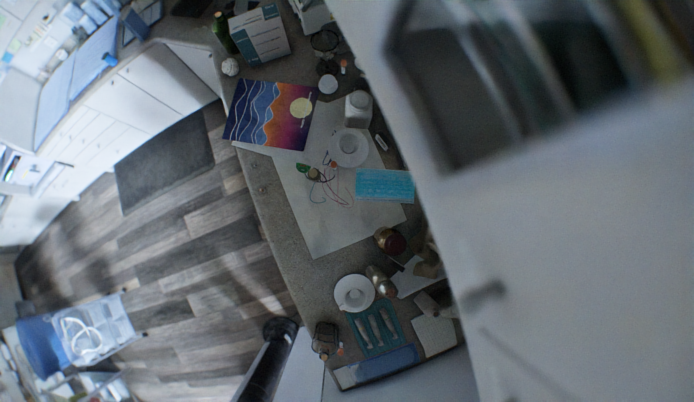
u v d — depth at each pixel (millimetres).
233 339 1640
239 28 598
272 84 799
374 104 797
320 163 771
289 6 768
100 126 1115
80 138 1058
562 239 74
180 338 1634
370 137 790
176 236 1675
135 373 1601
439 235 286
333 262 773
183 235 1676
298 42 808
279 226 777
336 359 756
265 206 780
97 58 788
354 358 757
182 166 1686
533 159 78
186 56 1008
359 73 802
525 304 110
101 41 792
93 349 952
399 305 766
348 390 751
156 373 1608
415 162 277
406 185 782
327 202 780
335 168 748
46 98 790
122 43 801
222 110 1721
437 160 176
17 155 654
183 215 1683
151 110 1325
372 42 186
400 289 759
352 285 762
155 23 819
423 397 584
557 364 82
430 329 754
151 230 1676
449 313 624
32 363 742
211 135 1712
